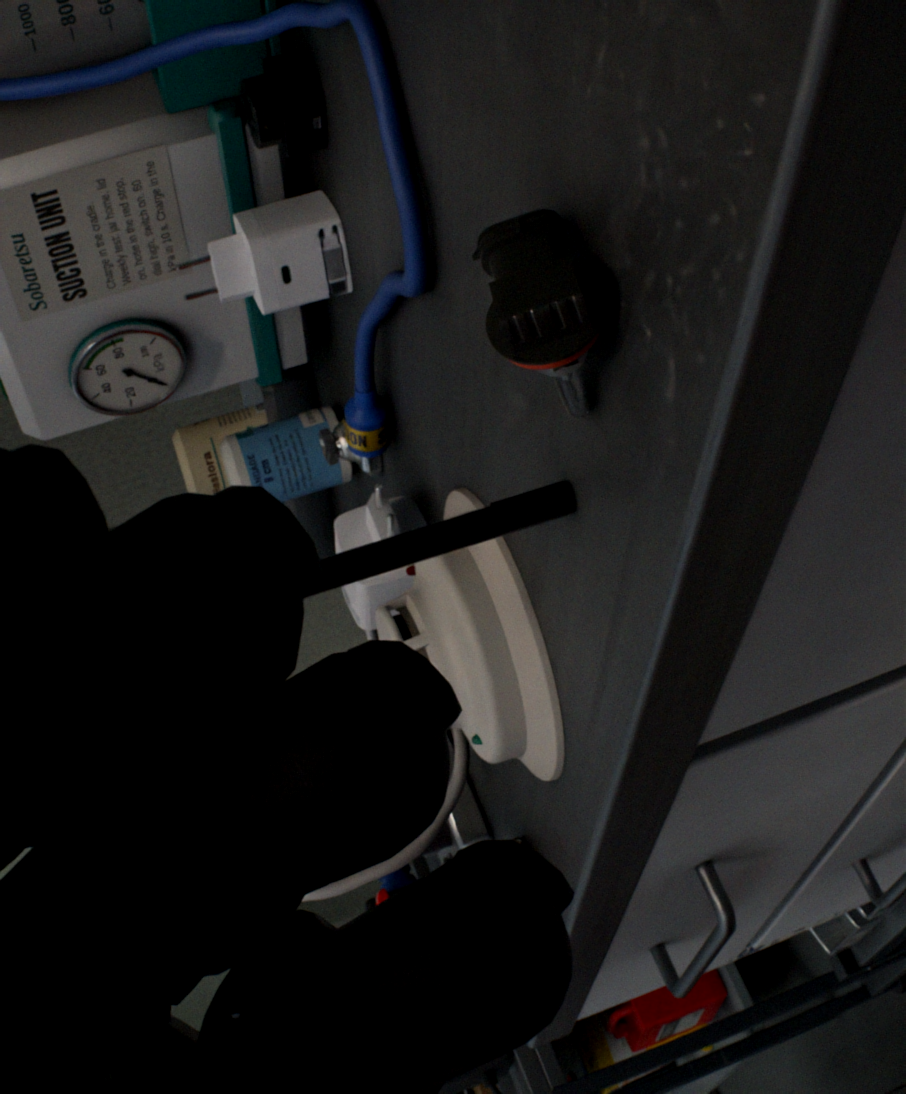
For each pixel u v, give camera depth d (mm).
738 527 332
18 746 132
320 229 649
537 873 154
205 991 3868
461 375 502
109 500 1293
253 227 643
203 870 148
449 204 445
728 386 279
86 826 153
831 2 195
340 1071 151
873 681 523
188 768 149
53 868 152
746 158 237
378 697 142
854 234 247
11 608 97
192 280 718
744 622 386
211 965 157
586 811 518
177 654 120
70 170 631
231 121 642
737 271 256
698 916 751
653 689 403
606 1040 3129
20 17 572
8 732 131
